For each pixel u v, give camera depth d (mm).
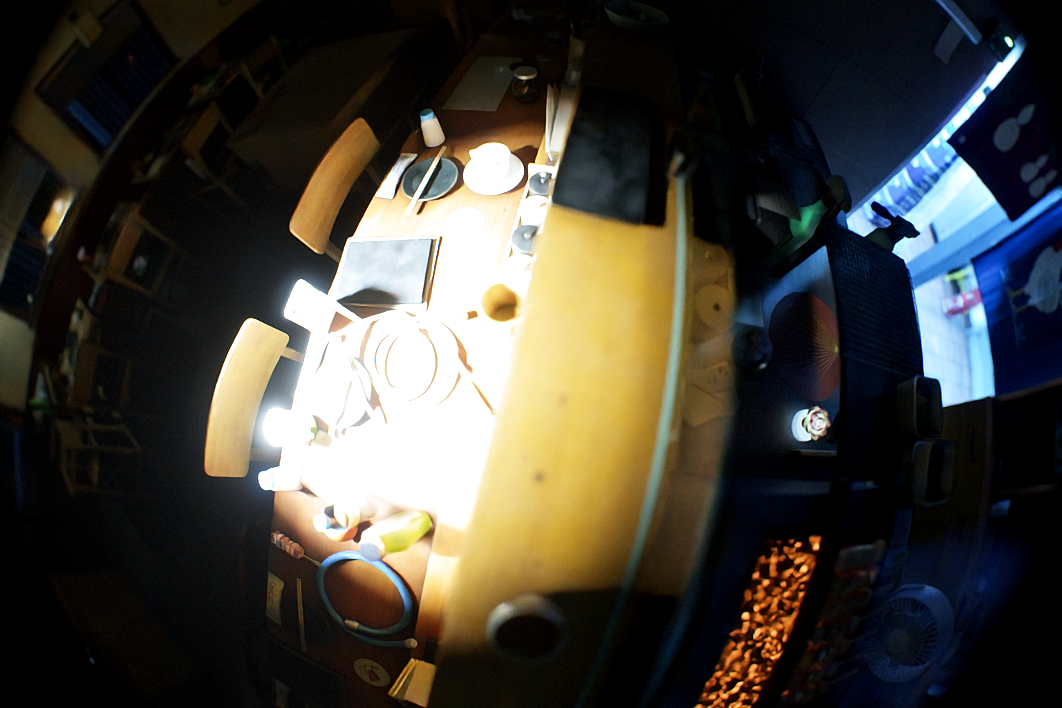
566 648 219
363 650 419
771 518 228
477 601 240
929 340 1338
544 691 196
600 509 273
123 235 835
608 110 427
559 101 632
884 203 1473
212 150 1425
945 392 1187
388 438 597
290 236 1645
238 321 1469
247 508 1122
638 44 531
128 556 772
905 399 270
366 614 458
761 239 498
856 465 274
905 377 307
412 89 1819
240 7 1528
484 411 581
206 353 1403
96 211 966
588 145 400
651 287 345
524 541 263
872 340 331
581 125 413
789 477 442
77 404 533
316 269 1561
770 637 208
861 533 218
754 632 214
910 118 506
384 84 1518
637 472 283
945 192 946
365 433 600
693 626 200
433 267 712
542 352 324
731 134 585
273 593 434
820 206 455
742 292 560
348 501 468
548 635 209
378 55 1446
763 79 731
